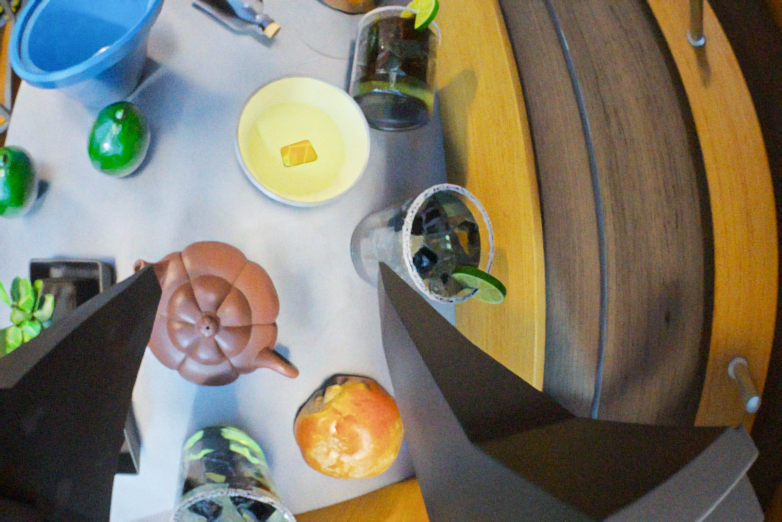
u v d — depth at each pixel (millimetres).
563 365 264
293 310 260
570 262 262
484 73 289
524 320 264
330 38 290
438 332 56
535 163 291
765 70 81
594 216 240
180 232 217
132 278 68
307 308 266
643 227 199
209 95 229
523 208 264
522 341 266
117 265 188
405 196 324
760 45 77
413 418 57
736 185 111
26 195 122
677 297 172
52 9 89
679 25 119
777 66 70
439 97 354
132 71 161
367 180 303
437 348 51
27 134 137
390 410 248
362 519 235
